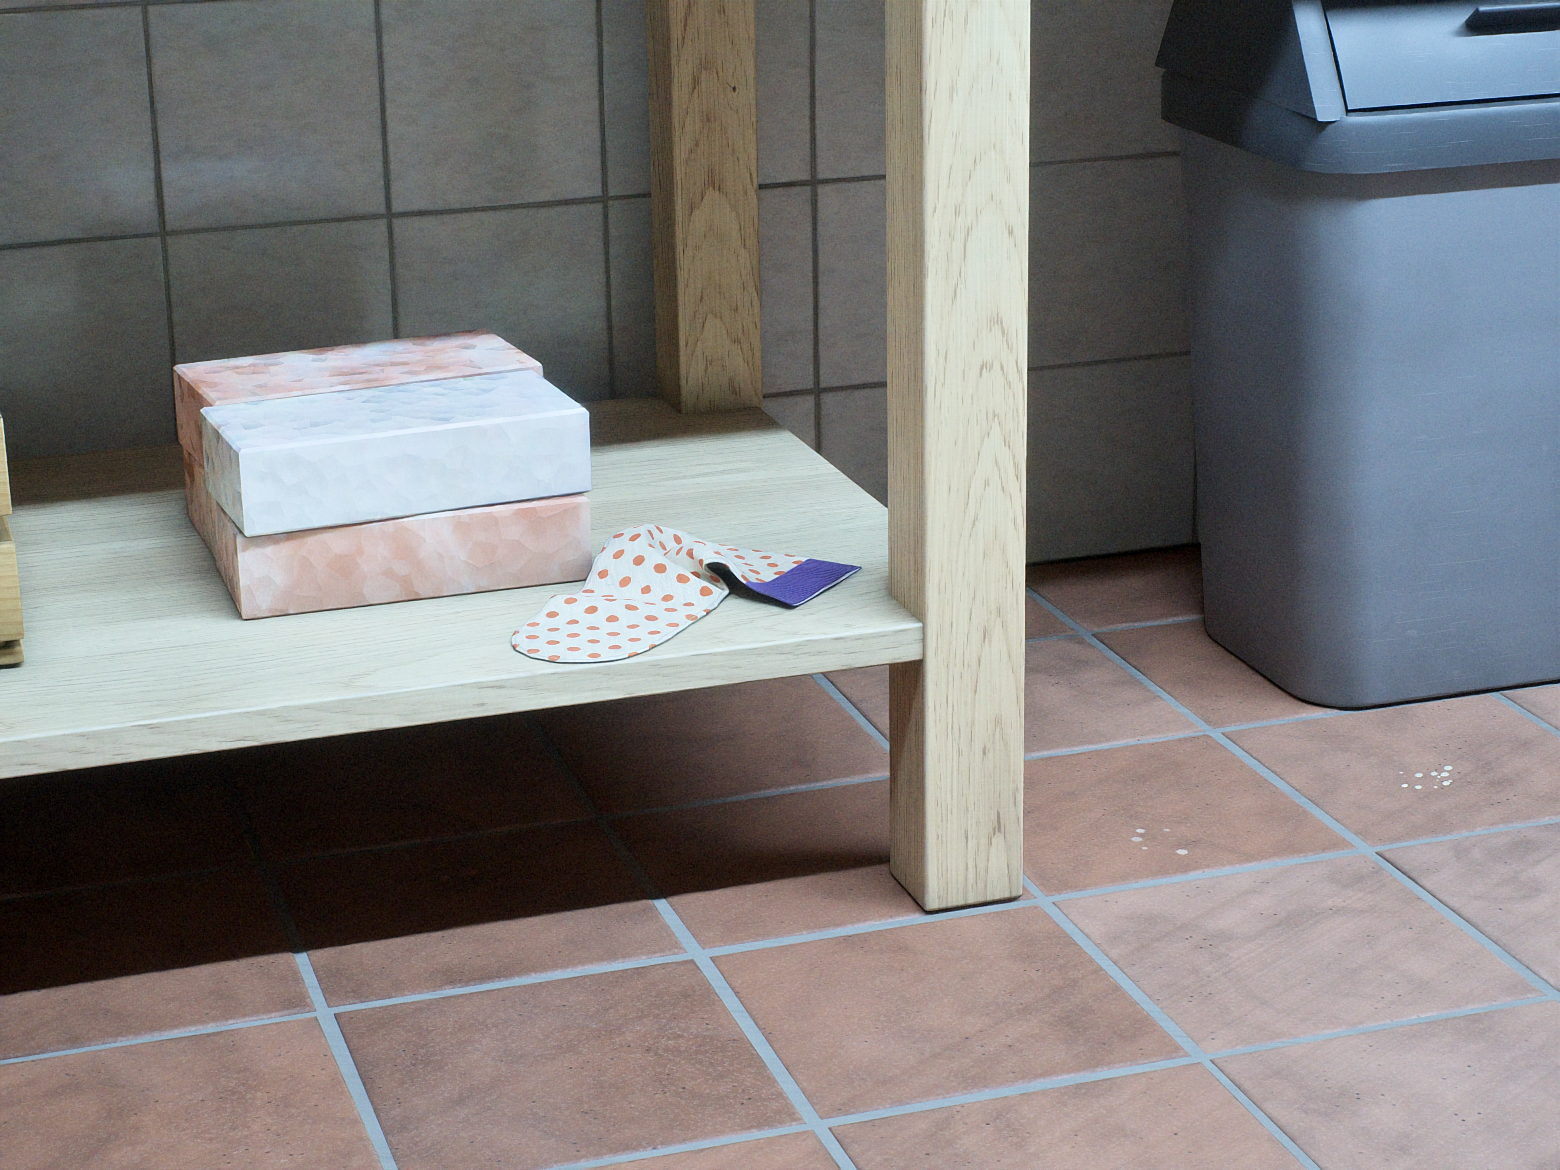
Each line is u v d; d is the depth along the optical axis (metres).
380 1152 1.474
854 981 1.642
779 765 1.937
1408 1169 1.439
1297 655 2.019
